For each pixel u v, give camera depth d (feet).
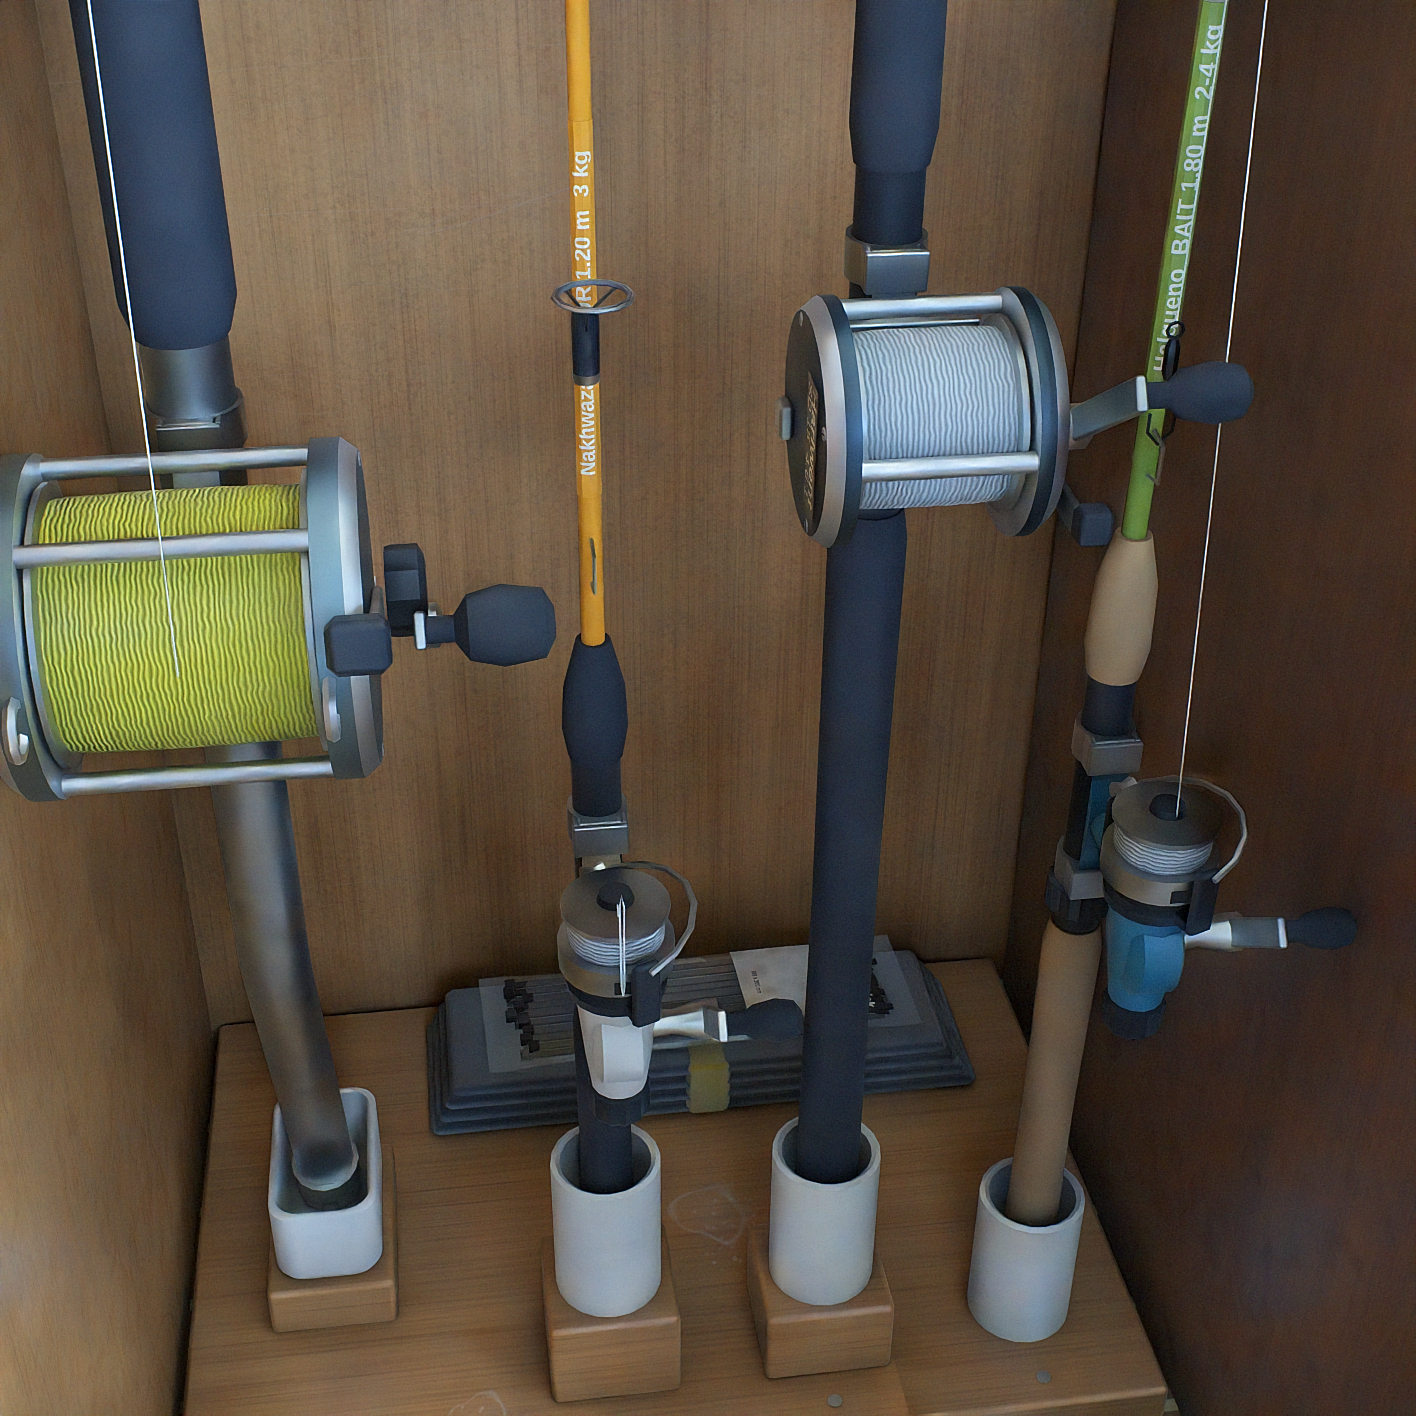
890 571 2.298
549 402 3.118
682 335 3.088
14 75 2.523
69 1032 2.440
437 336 3.033
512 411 3.118
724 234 3.009
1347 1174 2.392
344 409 3.077
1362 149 2.167
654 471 3.210
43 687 1.851
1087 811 2.537
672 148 2.925
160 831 3.272
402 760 3.445
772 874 3.699
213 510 1.904
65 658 1.850
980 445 1.944
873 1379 3.023
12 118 2.491
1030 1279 3.005
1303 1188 2.526
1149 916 2.331
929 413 1.927
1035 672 3.532
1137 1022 2.454
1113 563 2.365
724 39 2.850
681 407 3.155
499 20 2.792
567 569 3.286
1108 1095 3.293
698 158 2.939
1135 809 2.315
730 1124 3.480
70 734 1.906
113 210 1.959
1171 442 2.797
